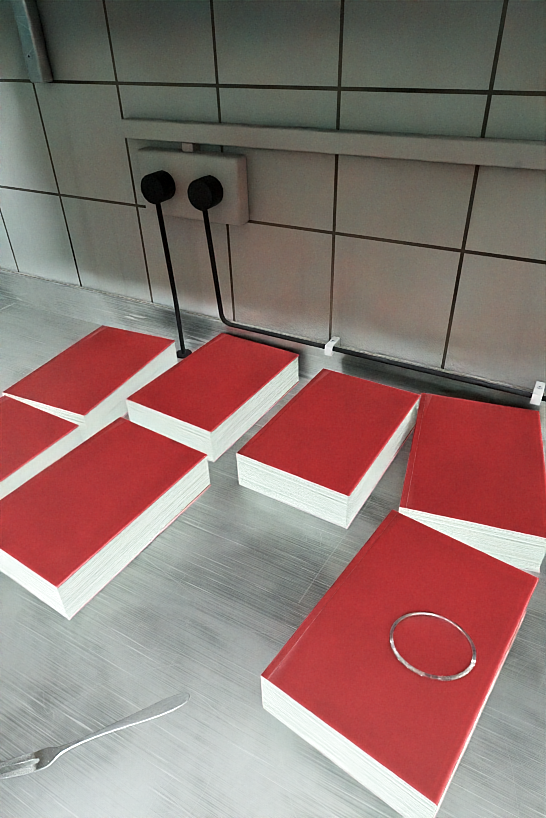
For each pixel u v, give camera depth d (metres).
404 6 0.513
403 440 0.664
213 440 0.637
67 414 0.671
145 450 0.601
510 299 0.604
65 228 0.879
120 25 0.658
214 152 0.676
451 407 0.647
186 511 0.587
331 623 0.425
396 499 0.592
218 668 0.445
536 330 0.607
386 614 0.430
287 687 0.386
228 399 0.676
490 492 0.533
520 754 0.388
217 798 0.372
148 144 0.724
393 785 0.348
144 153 0.706
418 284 0.645
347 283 0.689
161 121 0.681
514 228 0.565
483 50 0.502
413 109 0.554
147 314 0.881
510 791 0.370
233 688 0.432
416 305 0.660
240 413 0.671
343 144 0.589
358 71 0.560
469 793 0.369
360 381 0.698
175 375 0.725
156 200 0.702
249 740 0.401
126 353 0.776
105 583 0.513
